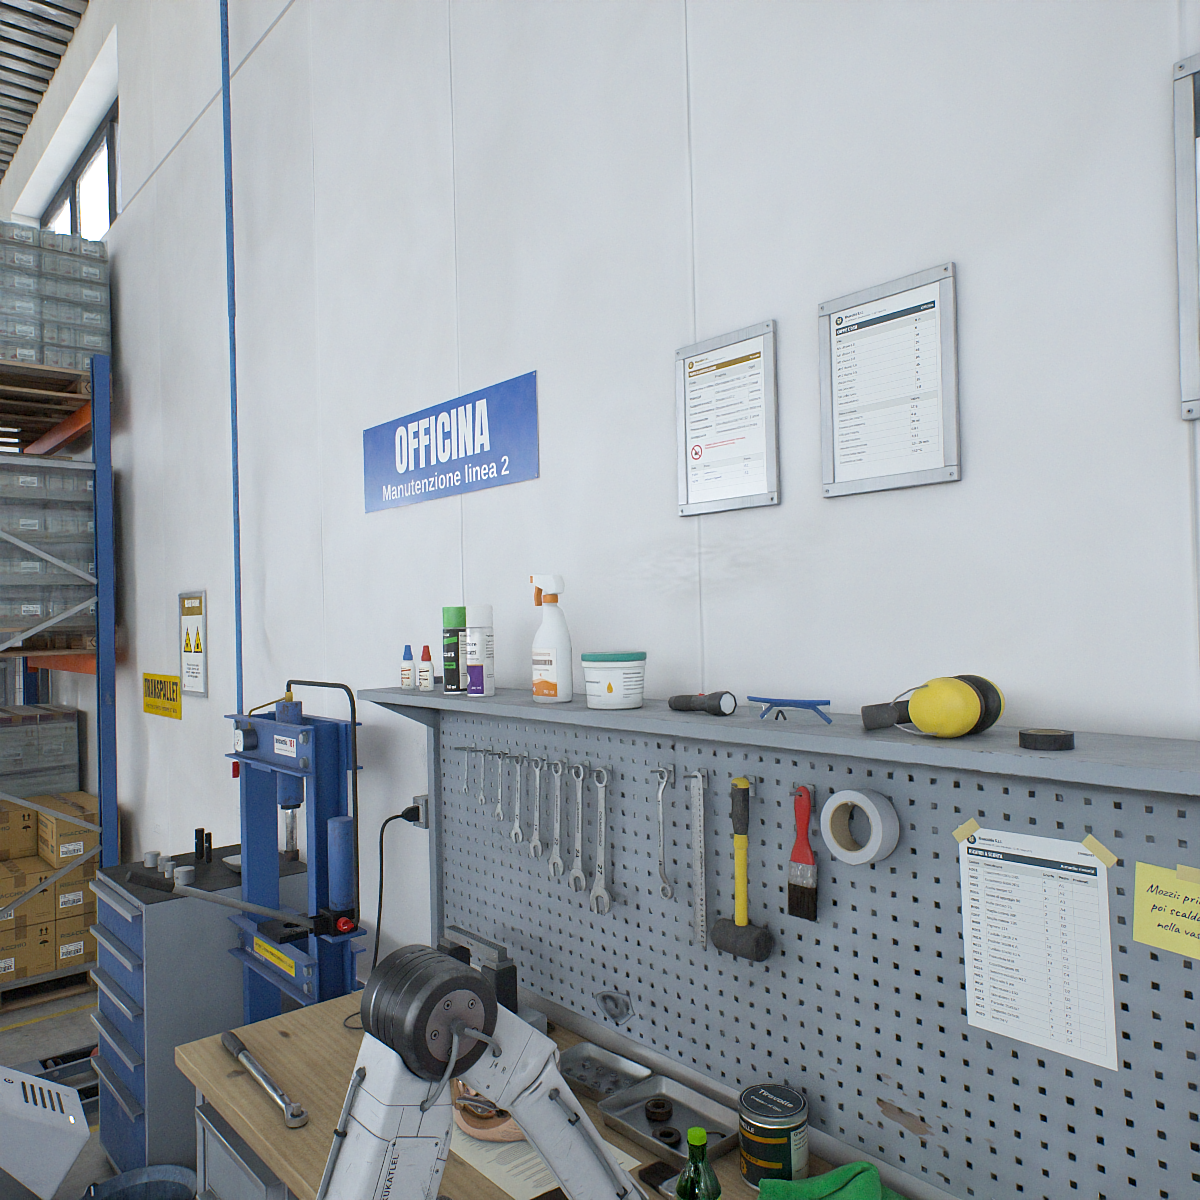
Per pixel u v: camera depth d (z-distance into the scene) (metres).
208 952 2.985
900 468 1.544
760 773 1.737
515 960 2.328
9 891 4.609
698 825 1.823
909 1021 1.513
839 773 1.607
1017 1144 1.384
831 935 1.623
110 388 4.952
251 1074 2.015
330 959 2.662
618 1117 1.752
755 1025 1.753
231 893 3.035
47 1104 0.844
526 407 2.321
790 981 1.691
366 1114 0.933
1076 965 1.315
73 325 4.882
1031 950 1.362
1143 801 1.250
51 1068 3.816
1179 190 1.232
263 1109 1.884
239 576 3.599
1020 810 1.373
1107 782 1.057
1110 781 1.055
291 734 2.680
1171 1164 1.232
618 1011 2.041
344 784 2.661
